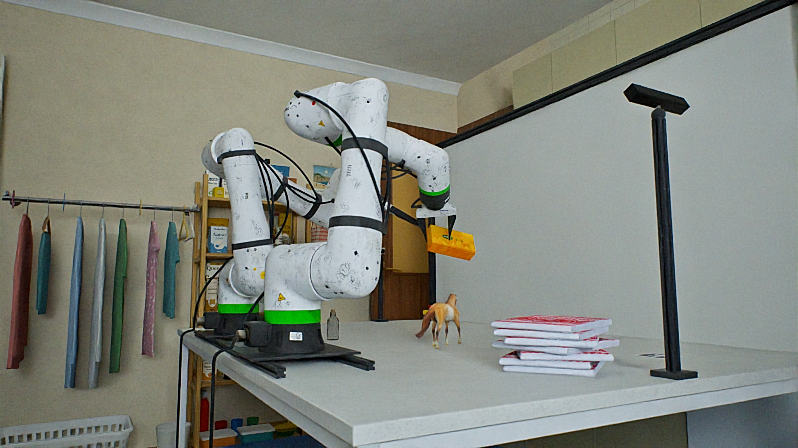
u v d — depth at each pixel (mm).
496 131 2555
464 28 3248
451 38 3378
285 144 3455
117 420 2765
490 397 858
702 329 1630
